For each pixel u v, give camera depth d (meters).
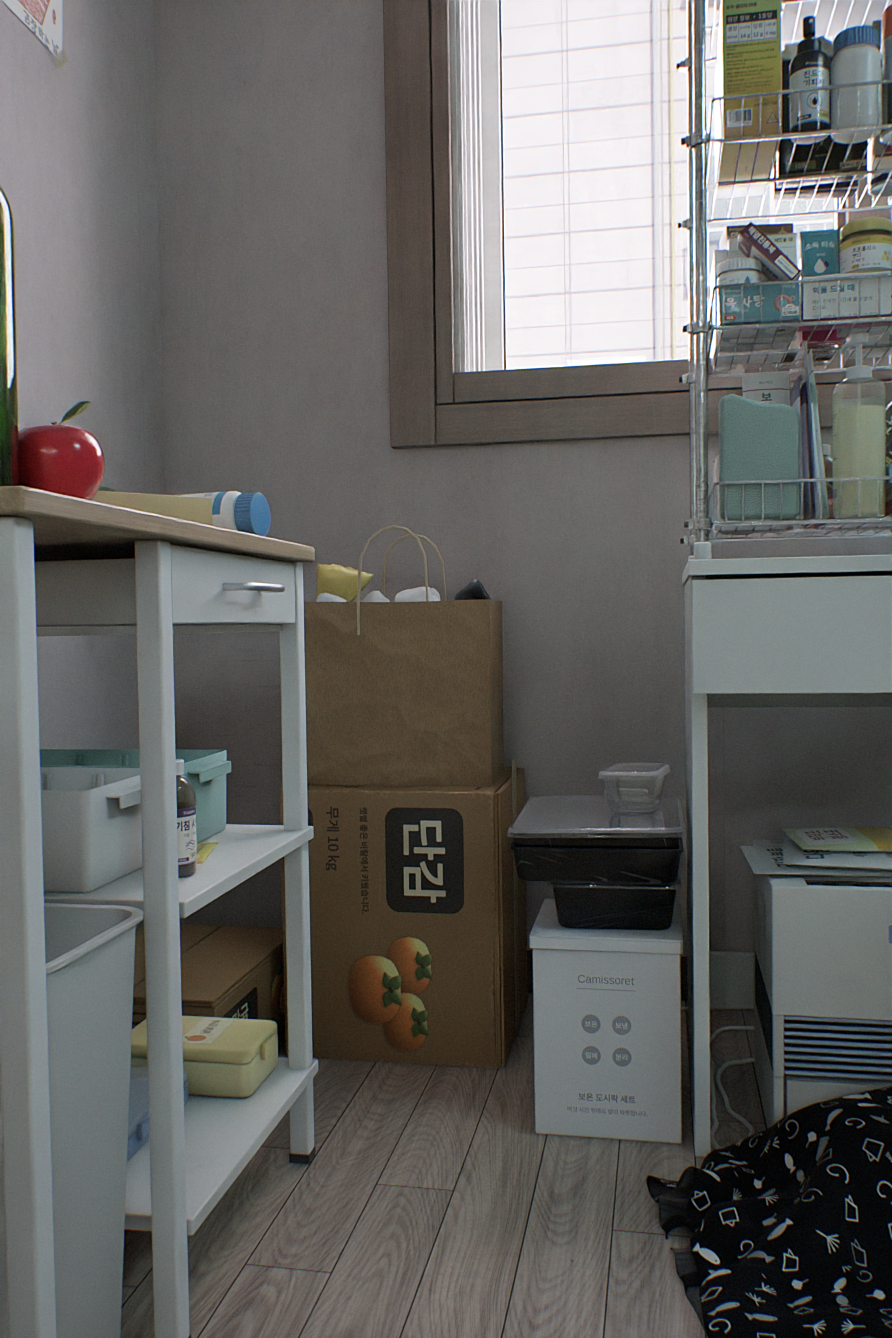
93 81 1.804
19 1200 0.764
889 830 1.452
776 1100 1.324
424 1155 1.365
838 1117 1.196
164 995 0.975
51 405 1.671
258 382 2.010
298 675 1.328
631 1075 1.393
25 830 0.755
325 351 1.985
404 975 1.646
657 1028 1.384
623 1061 1.394
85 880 1.030
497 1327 1.029
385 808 1.642
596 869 1.381
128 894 1.026
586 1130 1.406
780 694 1.663
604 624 1.909
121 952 0.927
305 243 1.984
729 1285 1.027
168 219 2.031
